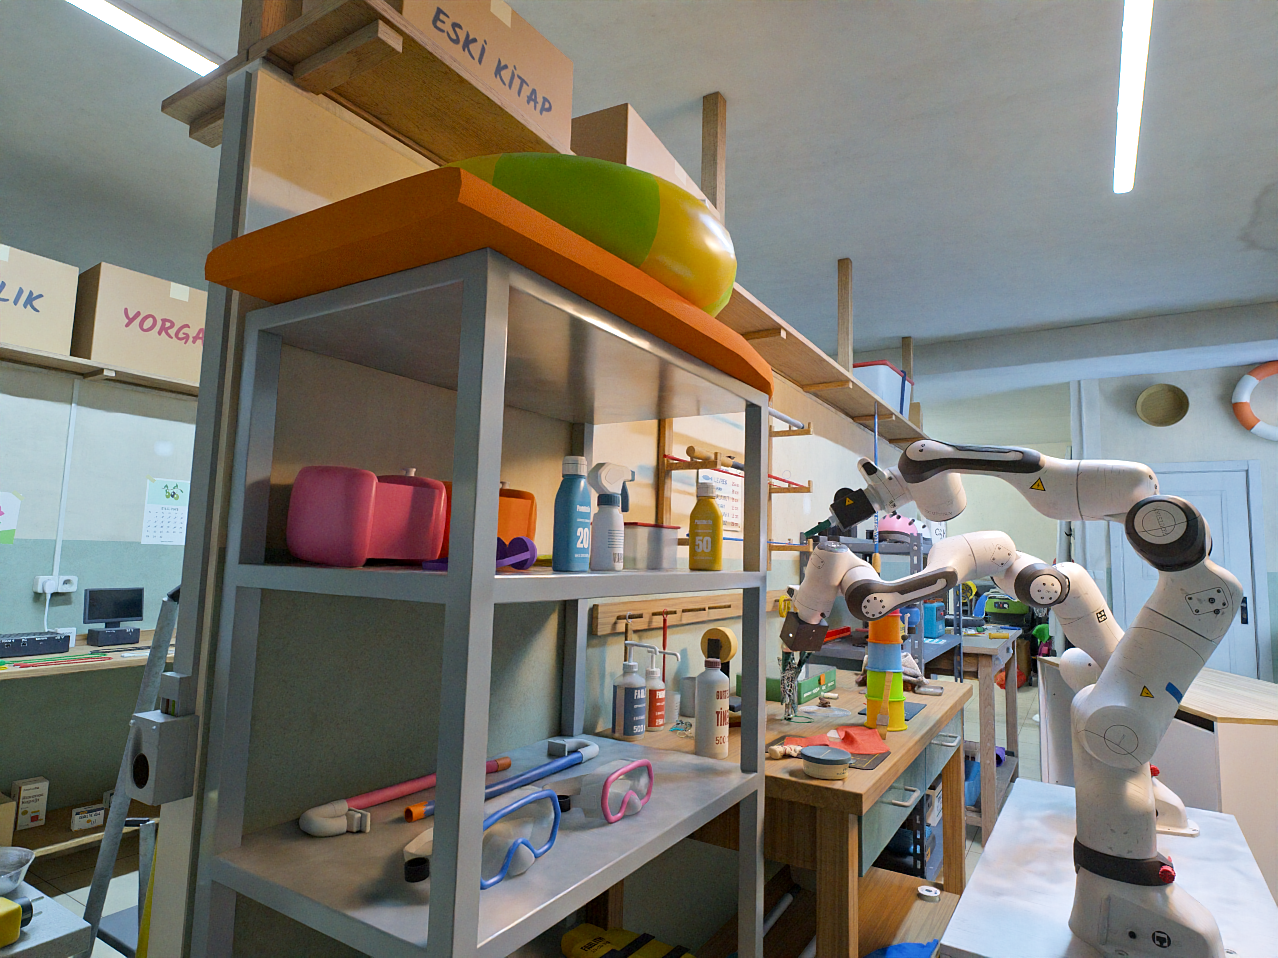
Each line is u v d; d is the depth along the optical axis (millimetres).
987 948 1113
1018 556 1702
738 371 1238
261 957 981
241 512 939
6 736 2800
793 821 1401
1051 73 2232
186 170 2959
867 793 1289
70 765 2971
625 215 877
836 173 2845
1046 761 3064
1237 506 5293
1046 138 2573
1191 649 1117
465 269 764
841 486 3355
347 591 811
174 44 2147
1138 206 3039
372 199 738
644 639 1843
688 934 1991
